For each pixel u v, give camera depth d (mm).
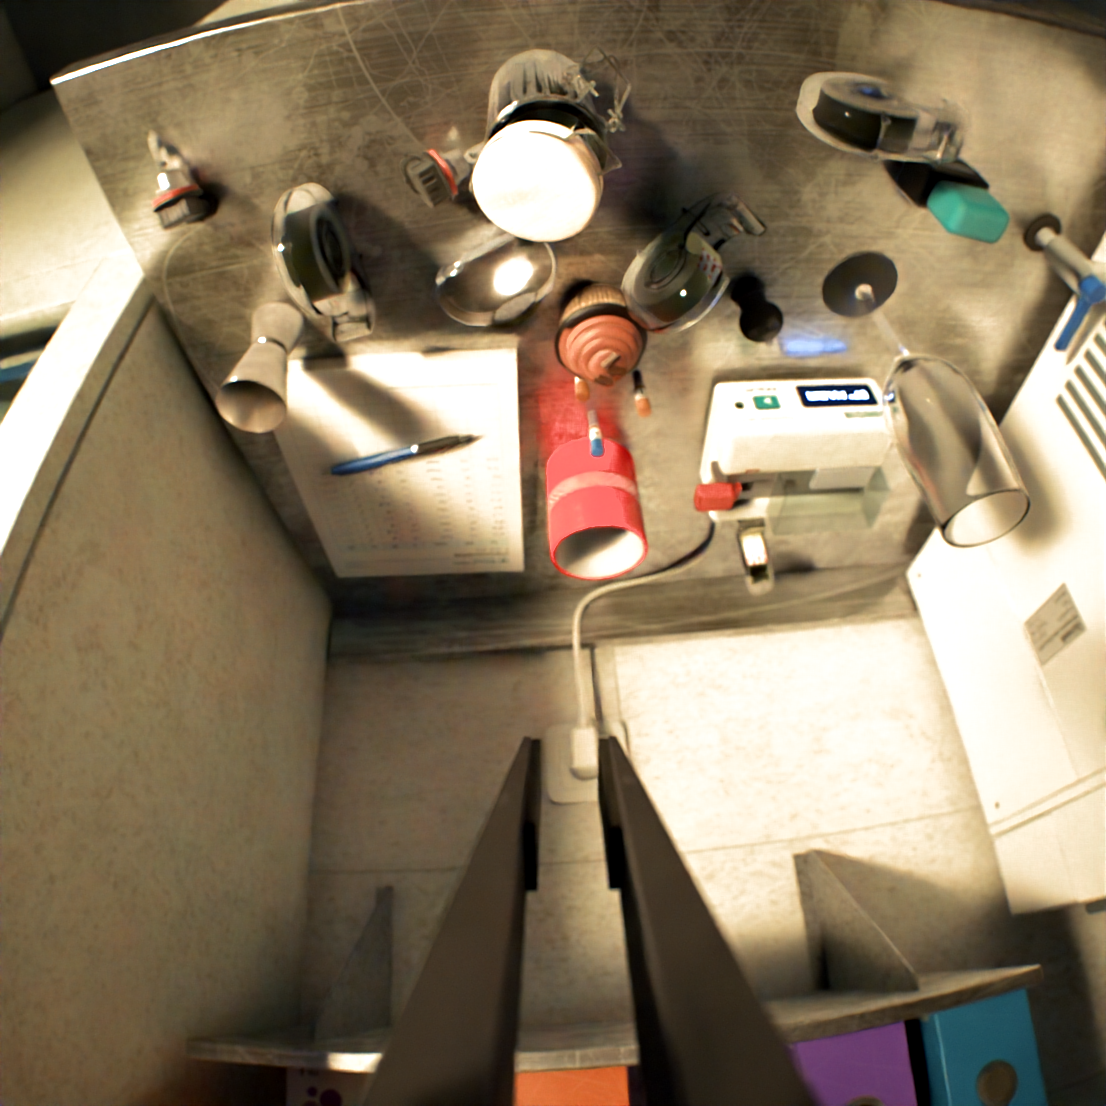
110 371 375
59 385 347
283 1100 470
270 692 589
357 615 763
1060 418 464
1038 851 507
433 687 732
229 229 379
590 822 646
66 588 327
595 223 403
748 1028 52
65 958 277
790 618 739
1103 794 429
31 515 302
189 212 332
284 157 346
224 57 291
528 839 100
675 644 750
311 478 565
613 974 565
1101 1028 486
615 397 532
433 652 735
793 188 385
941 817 624
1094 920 546
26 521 298
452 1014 55
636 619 747
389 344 471
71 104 291
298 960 561
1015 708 549
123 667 374
